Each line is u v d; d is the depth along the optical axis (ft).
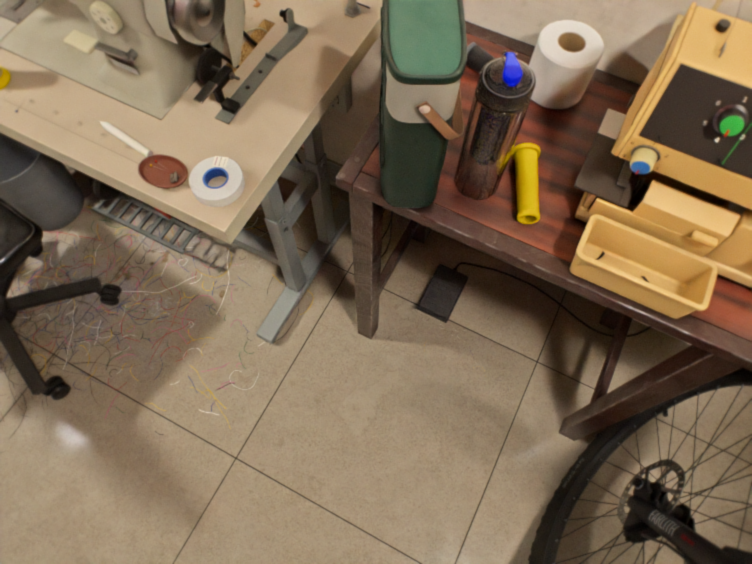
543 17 3.107
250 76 3.084
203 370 4.939
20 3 3.306
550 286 5.321
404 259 5.423
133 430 4.717
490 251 2.708
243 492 4.522
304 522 4.434
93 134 2.918
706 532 4.438
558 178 2.838
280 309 5.042
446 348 5.052
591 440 4.726
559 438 4.730
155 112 2.984
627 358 5.032
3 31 3.219
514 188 2.810
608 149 2.610
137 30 2.640
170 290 5.258
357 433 4.728
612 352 4.405
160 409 4.792
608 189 2.517
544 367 4.987
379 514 4.465
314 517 4.450
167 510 4.459
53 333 5.068
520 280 5.328
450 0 2.117
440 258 5.433
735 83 1.902
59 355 4.981
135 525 4.410
